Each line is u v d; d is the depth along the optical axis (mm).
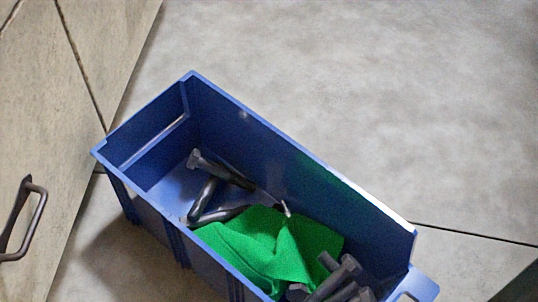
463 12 1035
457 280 796
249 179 833
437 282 794
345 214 724
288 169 745
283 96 931
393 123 911
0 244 532
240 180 823
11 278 571
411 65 968
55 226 658
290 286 719
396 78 954
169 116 775
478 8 1042
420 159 882
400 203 847
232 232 747
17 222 562
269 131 707
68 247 810
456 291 789
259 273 710
